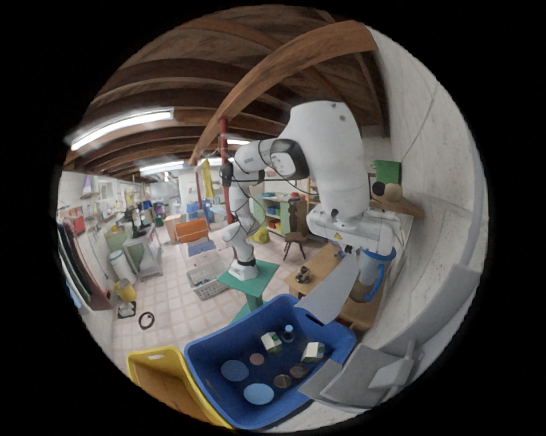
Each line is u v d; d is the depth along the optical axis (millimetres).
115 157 753
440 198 91
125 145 690
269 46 229
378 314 269
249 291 667
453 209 51
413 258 193
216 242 2756
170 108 556
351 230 200
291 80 710
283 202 2532
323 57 216
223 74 455
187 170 3408
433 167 107
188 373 116
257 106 1099
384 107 726
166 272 1595
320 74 538
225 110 753
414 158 239
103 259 655
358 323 289
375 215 164
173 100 542
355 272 335
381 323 193
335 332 321
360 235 202
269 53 275
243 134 1872
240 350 377
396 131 525
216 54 284
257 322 428
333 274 283
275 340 367
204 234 1946
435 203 116
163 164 2210
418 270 140
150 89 315
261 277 786
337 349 286
